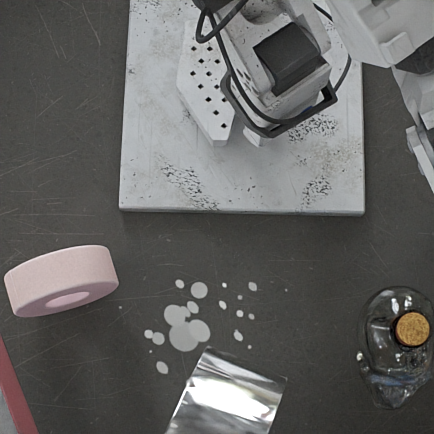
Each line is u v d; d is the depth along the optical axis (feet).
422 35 1.204
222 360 1.802
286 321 2.145
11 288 1.981
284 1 1.753
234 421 1.685
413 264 2.176
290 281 2.166
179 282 2.163
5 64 2.287
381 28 1.181
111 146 2.238
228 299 2.156
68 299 2.087
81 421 2.089
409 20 1.192
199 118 2.163
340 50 2.257
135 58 2.249
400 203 2.210
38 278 1.939
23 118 2.254
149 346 2.130
